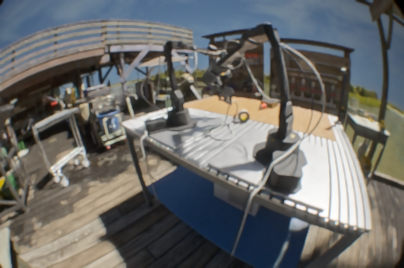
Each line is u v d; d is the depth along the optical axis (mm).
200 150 586
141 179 1154
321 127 716
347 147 473
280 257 565
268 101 1156
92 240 829
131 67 5022
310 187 311
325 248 611
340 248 187
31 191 1091
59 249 594
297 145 398
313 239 742
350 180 293
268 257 588
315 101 1425
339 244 200
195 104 1332
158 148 674
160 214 1210
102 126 2266
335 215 213
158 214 1209
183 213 977
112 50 4243
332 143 543
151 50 5757
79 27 2629
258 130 692
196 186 1244
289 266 488
